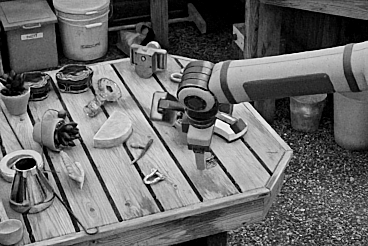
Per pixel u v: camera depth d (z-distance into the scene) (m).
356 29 3.377
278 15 3.183
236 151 1.835
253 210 1.736
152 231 1.654
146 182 1.714
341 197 3.004
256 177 1.743
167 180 1.733
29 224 1.598
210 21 4.361
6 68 3.956
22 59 3.858
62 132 1.802
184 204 1.657
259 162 1.796
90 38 3.950
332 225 2.856
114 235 1.619
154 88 2.104
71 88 2.071
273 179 1.736
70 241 1.562
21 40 3.804
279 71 1.386
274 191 1.815
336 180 3.098
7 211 1.635
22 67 3.881
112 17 4.383
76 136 1.822
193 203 1.661
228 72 1.438
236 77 1.427
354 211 2.920
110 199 1.672
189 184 1.720
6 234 1.513
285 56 1.400
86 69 2.096
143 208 1.644
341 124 3.242
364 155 3.261
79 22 3.884
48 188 1.641
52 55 3.909
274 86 1.403
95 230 1.580
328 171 3.150
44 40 3.850
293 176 3.131
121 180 1.732
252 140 1.877
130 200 1.668
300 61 1.372
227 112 1.956
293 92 1.403
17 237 1.527
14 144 1.861
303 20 3.870
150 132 1.909
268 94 1.425
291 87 1.393
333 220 2.879
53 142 1.792
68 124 1.805
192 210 1.644
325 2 2.915
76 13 3.843
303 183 3.088
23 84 1.980
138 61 2.134
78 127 1.928
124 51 4.072
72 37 3.944
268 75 1.397
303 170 3.164
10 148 1.846
